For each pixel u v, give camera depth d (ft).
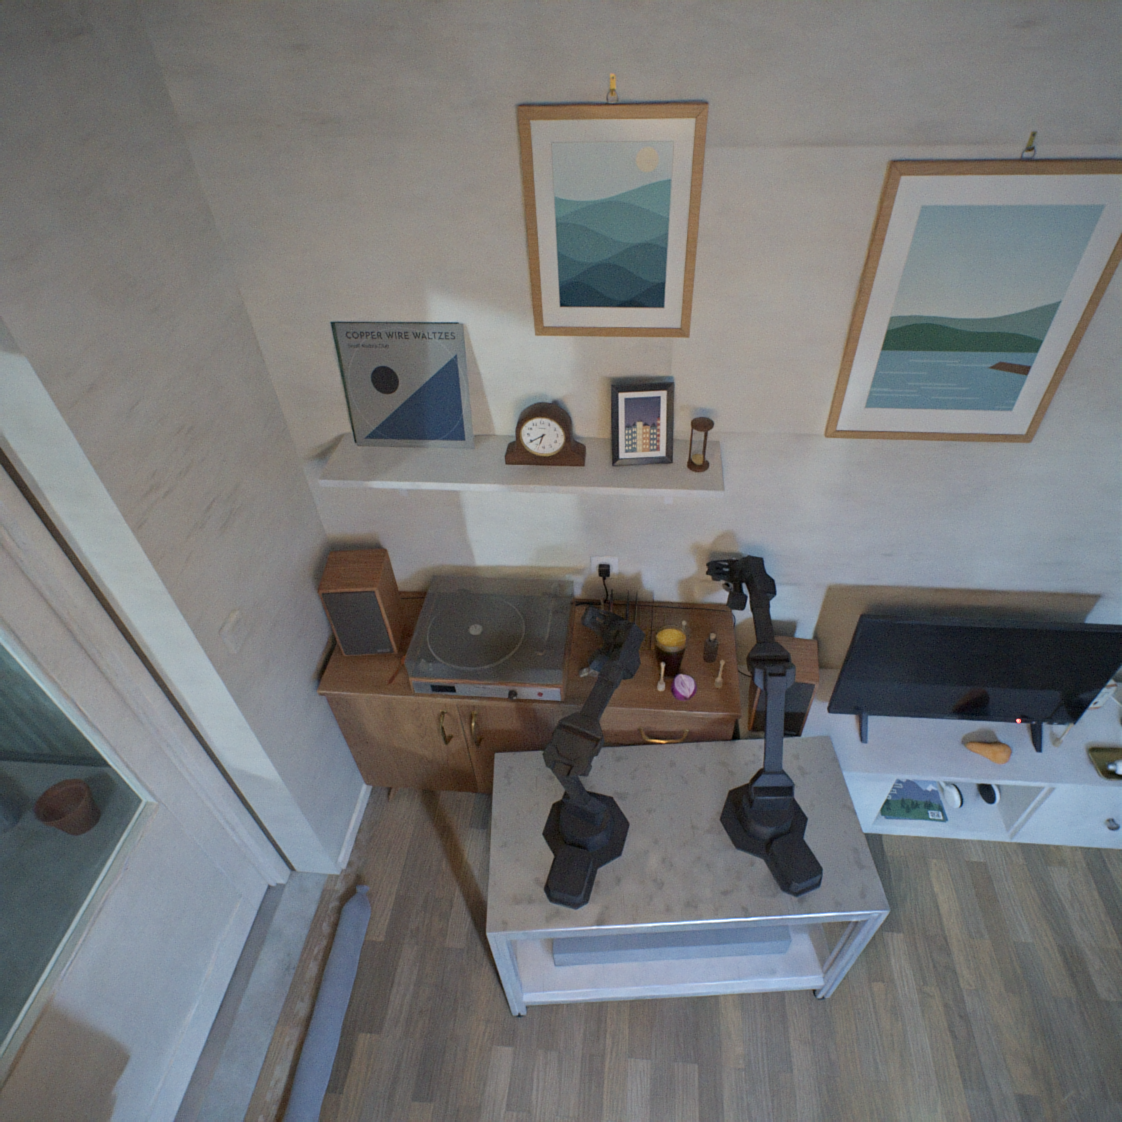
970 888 7.565
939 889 7.567
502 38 4.257
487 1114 6.263
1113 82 4.155
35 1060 4.747
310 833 7.202
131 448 4.397
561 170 4.670
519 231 5.019
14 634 4.487
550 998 6.509
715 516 6.633
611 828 5.799
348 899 7.665
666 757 6.346
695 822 5.891
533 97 4.452
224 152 4.822
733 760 6.304
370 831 8.228
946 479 6.137
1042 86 4.197
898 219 4.699
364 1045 6.671
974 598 7.067
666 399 5.561
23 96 3.545
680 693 6.342
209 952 6.769
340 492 6.815
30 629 4.576
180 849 6.269
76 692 4.975
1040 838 7.615
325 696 6.781
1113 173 4.400
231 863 7.020
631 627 5.279
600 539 6.949
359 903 7.419
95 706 5.157
